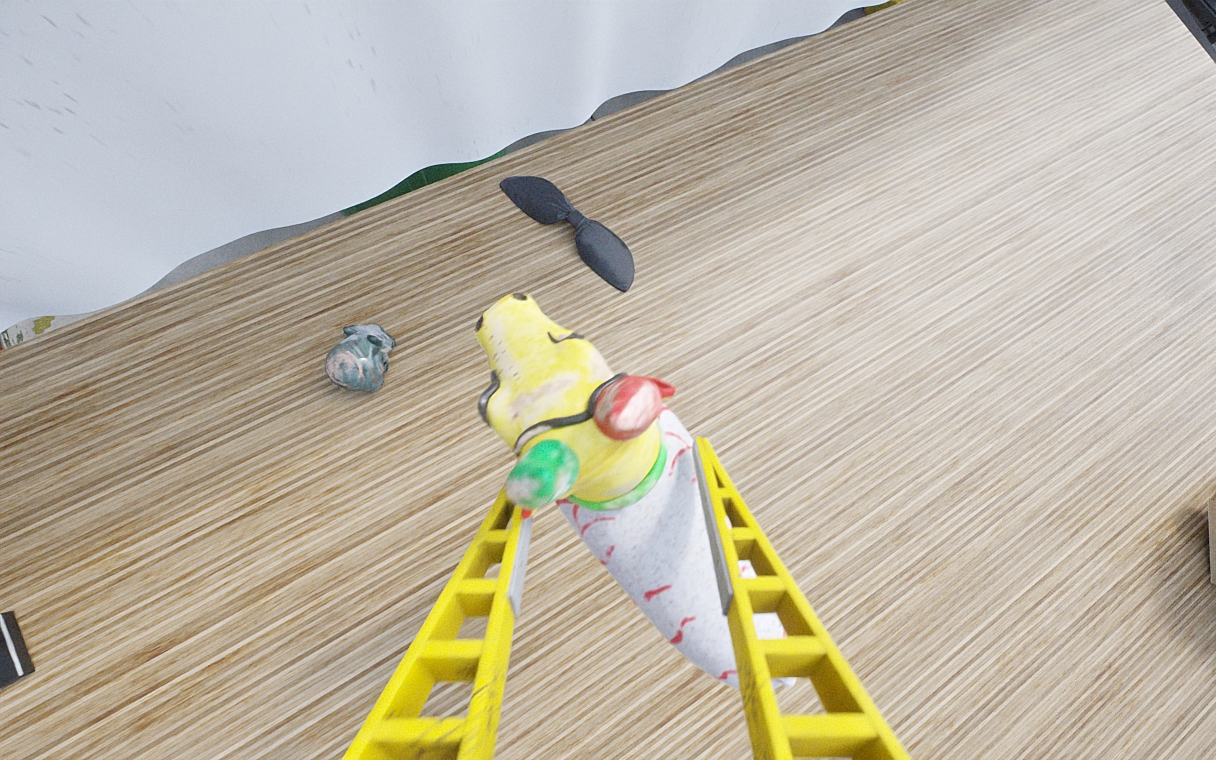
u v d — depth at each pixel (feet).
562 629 1.495
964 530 1.763
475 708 0.297
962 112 2.203
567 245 1.774
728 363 1.767
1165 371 2.055
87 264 1.335
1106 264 2.135
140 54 0.981
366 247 1.662
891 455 1.784
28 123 1.010
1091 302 2.077
